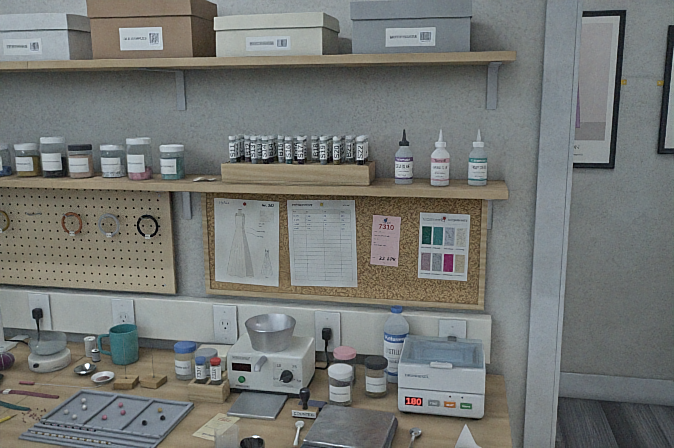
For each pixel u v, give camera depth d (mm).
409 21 1412
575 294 3096
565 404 3117
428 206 1684
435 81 1632
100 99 1831
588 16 2837
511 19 1567
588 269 3060
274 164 1601
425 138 1665
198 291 1886
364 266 1752
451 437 1423
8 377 1742
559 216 1619
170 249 1843
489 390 1642
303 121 1723
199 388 1588
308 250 1775
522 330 1711
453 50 1406
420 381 1493
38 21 1587
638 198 2953
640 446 2749
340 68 1675
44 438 1420
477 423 1481
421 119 1658
